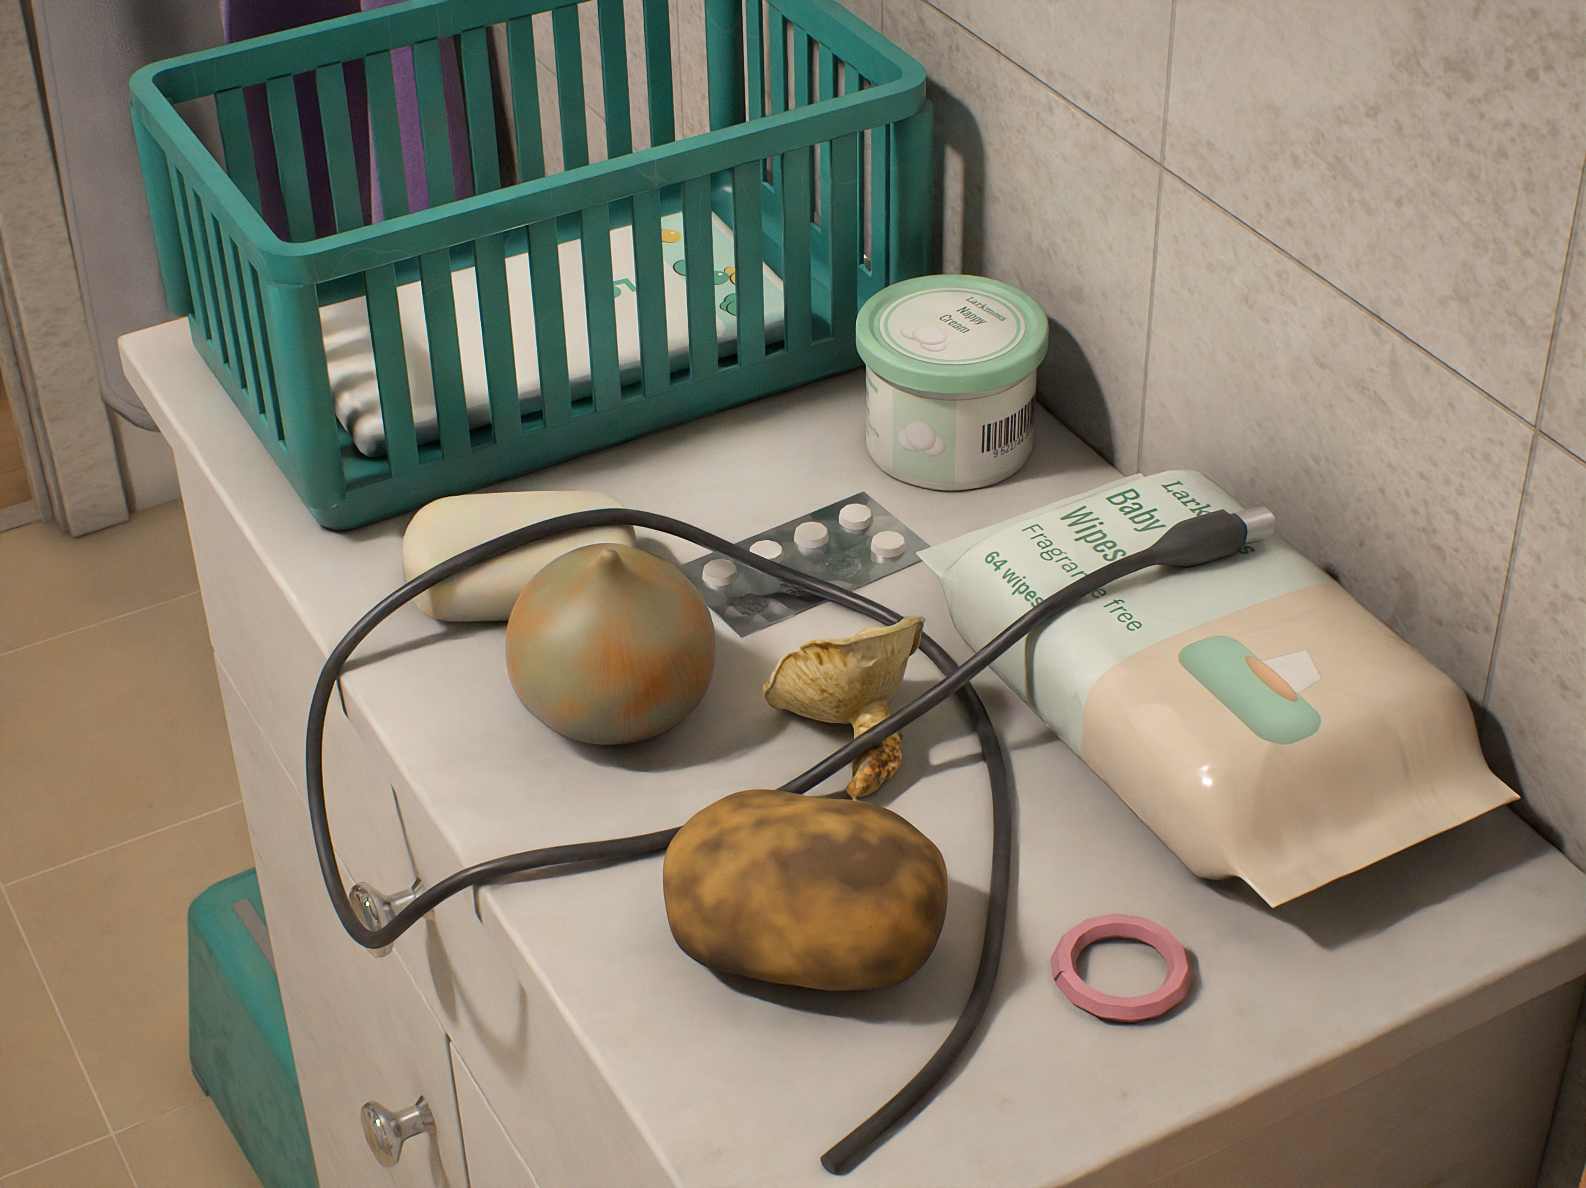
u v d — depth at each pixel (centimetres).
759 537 100.2
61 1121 189.8
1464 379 82.7
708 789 88.8
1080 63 97.0
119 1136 188.5
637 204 99.2
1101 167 98.0
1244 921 83.2
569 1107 88.8
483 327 98.8
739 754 90.3
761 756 90.1
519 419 102.0
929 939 78.8
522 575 94.7
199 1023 188.4
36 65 222.0
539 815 88.0
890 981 78.9
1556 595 82.0
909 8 107.3
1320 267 87.7
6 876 210.7
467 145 153.1
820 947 78.0
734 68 117.4
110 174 184.7
